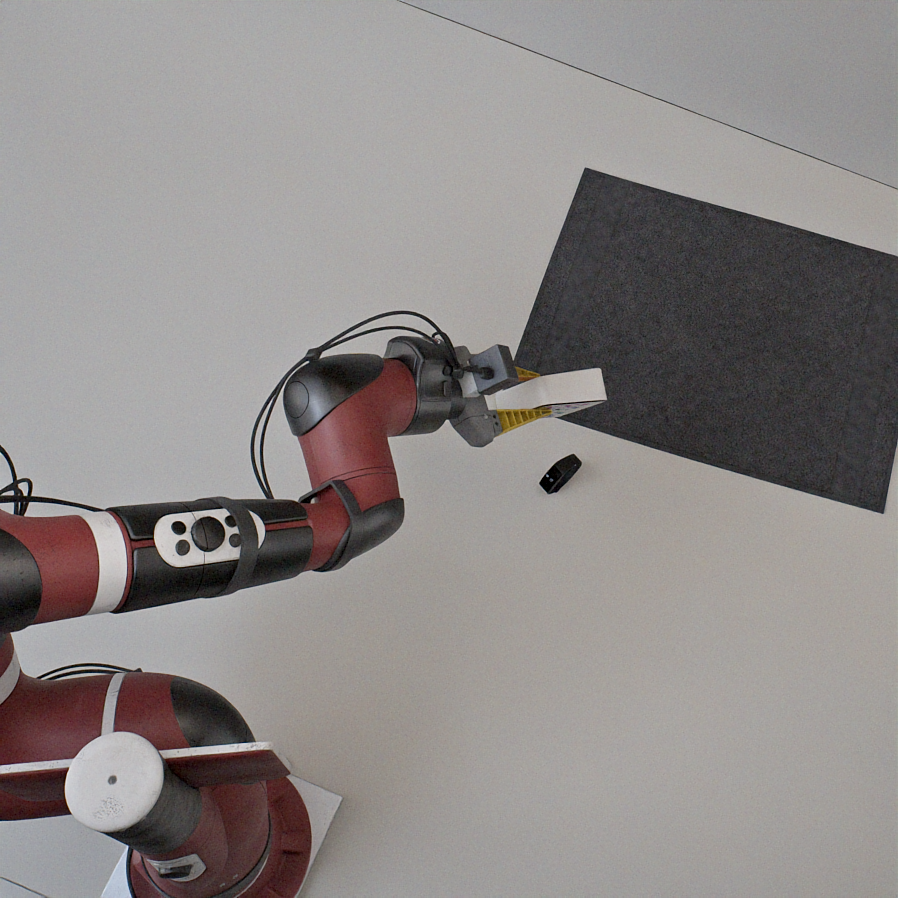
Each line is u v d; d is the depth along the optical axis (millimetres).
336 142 2453
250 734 1774
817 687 2145
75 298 2317
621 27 2391
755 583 2200
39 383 2259
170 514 1509
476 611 2160
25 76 2468
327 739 2078
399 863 2021
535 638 2149
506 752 2085
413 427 1765
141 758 1469
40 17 2515
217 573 1517
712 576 2200
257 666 2112
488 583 2177
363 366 1714
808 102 2371
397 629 2143
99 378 2268
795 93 2364
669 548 2213
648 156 2477
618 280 2379
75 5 2528
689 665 2147
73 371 2270
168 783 1497
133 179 2405
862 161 2452
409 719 2095
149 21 2524
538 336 2332
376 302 2344
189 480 2213
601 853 2040
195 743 1713
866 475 2273
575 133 2486
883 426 2306
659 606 2178
